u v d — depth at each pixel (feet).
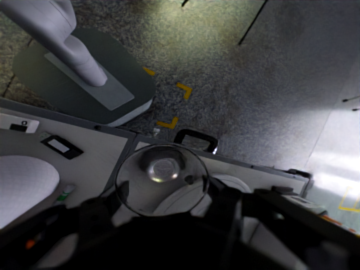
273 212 0.219
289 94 4.196
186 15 2.844
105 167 0.780
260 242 1.211
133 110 1.890
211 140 1.091
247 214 0.232
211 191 0.319
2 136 0.617
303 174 1.495
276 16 3.599
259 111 3.899
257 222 1.299
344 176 6.134
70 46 0.993
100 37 1.634
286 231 0.174
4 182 0.452
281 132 4.333
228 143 3.704
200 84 3.178
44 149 0.675
